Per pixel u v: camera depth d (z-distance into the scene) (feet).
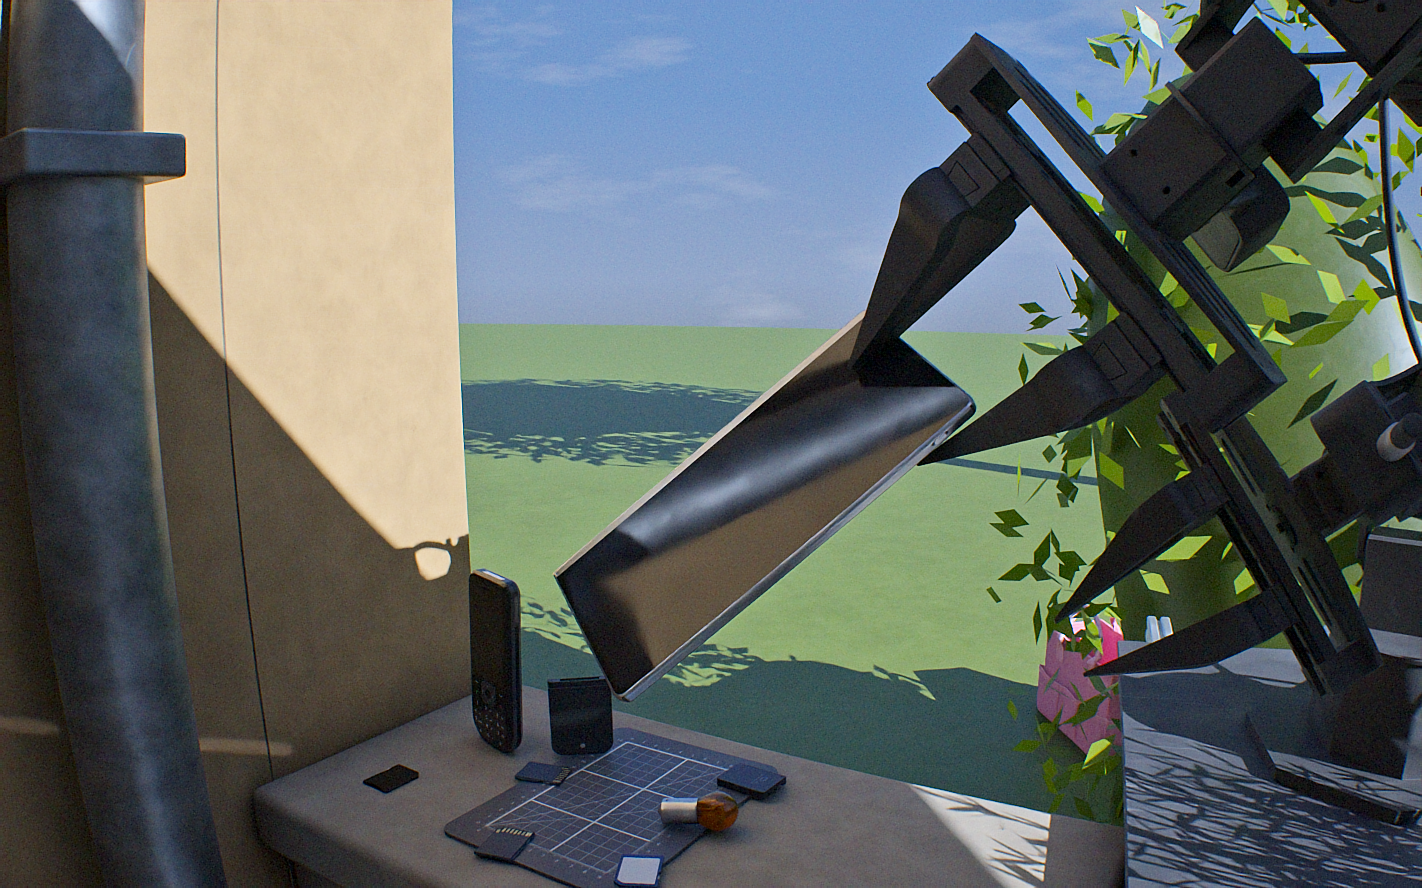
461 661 2.601
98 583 1.495
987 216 1.123
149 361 1.570
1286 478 1.297
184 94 1.826
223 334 1.964
